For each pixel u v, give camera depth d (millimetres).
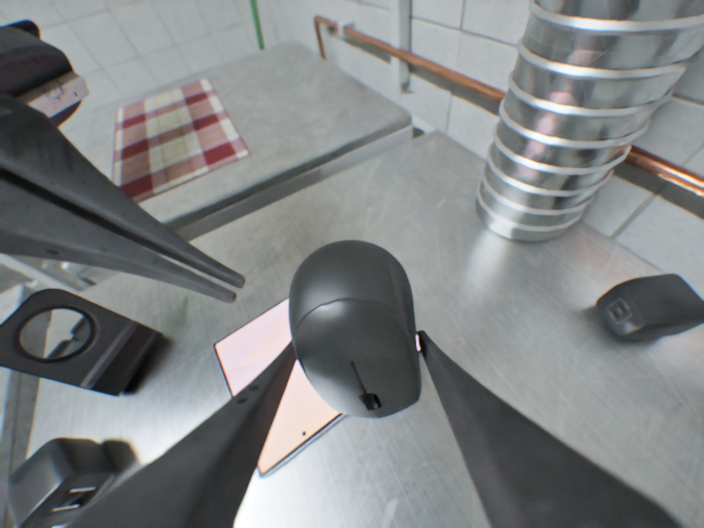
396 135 471
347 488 186
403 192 348
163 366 255
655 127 245
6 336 183
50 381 261
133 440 221
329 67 624
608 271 250
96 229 101
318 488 188
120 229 112
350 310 116
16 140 98
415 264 283
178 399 236
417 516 173
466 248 286
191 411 228
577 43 154
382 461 192
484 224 301
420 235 304
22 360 188
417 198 339
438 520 170
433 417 203
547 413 195
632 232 302
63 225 96
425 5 401
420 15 418
